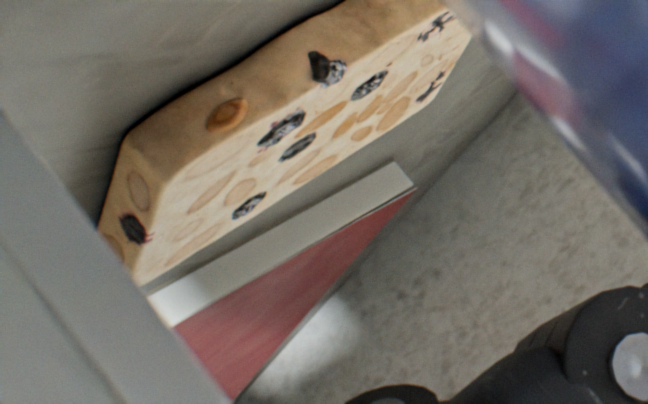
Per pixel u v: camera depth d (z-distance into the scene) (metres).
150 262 0.318
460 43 0.354
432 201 0.575
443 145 0.519
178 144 0.284
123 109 0.279
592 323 0.146
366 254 0.587
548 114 0.054
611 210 0.533
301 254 0.437
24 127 0.253
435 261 0.582
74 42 0.240
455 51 0.356
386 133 0.444
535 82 0.052
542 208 0.548
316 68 0.300
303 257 0.442
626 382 0.144
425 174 0.539
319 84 0.300
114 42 0.251
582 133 0.051
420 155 0.505
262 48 0.301
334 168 0.434
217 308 0.417
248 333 0.480
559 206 0.544
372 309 0.607
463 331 0.584
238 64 0.303
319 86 0.301
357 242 0.482
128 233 0.308
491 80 0.488
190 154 0.283
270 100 0.295
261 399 0.656
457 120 0.501
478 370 0.585
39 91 0.246
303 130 0.319
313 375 0.635
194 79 0.292
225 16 0.277
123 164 0.292
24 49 0.229
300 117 0.306
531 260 0.557
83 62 0.249
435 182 0.572
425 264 0.585
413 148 0.488
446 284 0.582
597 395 0.143
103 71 0.258
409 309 0.596
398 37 0.312
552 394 0.141
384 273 0.598
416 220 0.582
